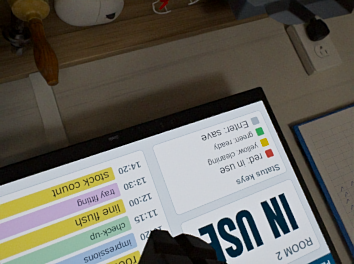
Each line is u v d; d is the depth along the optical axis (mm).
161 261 55
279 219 393
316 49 559
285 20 68
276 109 543
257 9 447
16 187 352
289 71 569
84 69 504
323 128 531
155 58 530
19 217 344
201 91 528
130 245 355
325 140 526
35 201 351
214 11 553
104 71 509
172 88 521
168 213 372
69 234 348
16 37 416
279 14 66
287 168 413
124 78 511
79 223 353
